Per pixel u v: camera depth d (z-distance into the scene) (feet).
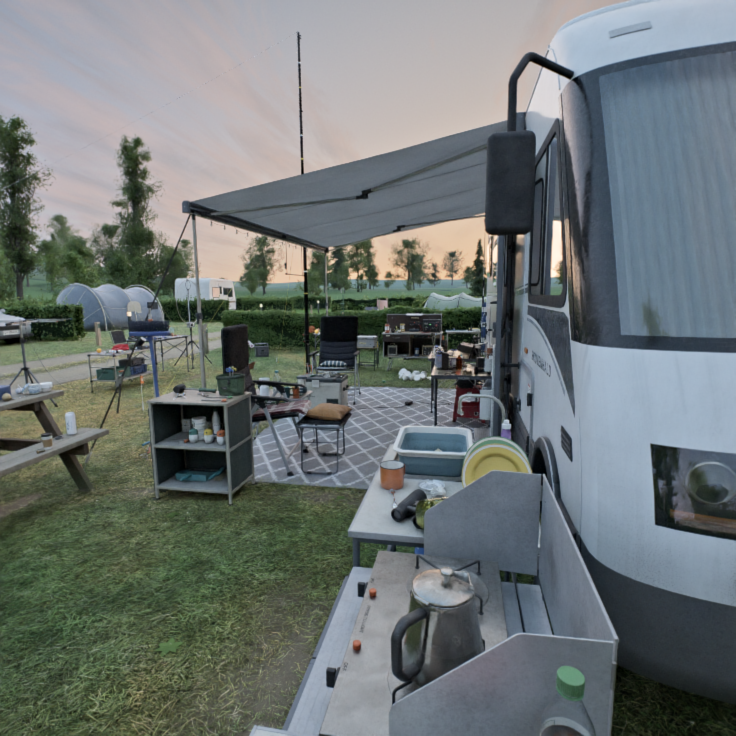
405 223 21.033
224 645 6.707
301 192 12.939
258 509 10.986
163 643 6.763
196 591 7.933
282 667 6.318
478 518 4.249
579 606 2.748
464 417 18.082
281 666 6.335
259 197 12.761
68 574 8.495
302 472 13.204
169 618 7.278
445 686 2.259
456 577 2.944
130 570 8.497
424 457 5.962
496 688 2.219
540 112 8.323
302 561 8.821
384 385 25.498
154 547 9.261
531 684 2.188
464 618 2.626
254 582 8.199
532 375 8.468
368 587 3.778
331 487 12.191
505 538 4.204
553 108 7.082
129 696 5.891
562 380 6.085
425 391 23.843
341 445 15.510
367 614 3.459
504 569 4.247
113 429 17.720
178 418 12.353
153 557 8.978
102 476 13.048
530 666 2.176
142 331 11.156
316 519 10.322
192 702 5.795
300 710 2.969
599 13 6.657
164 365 33.455
